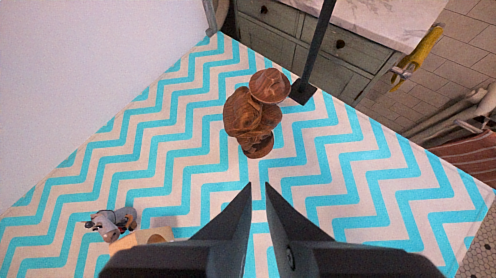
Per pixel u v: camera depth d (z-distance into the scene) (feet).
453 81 2.621
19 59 1.064
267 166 1.412
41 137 1.385
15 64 1.064
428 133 2.776
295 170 1.380
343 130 1.447
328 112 1.512
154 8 1.431
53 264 1.331
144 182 1.471
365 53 1.979
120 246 0.932
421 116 3.322
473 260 3.292
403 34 1.687
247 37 3.026
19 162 1.376
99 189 1.491
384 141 1.385
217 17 3.270
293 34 2.401
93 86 1.441
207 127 1.582
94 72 1.388
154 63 1.709
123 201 1.436
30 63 1.107
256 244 1.239
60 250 1.359
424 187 1.251
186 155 1.513
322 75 2.637
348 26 1.845
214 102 1.661
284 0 2.076
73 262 1.321
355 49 2.016
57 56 1.179
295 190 1.331
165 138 1.588
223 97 1.670
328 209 1.266
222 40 1.912
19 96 1.158
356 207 1.253
